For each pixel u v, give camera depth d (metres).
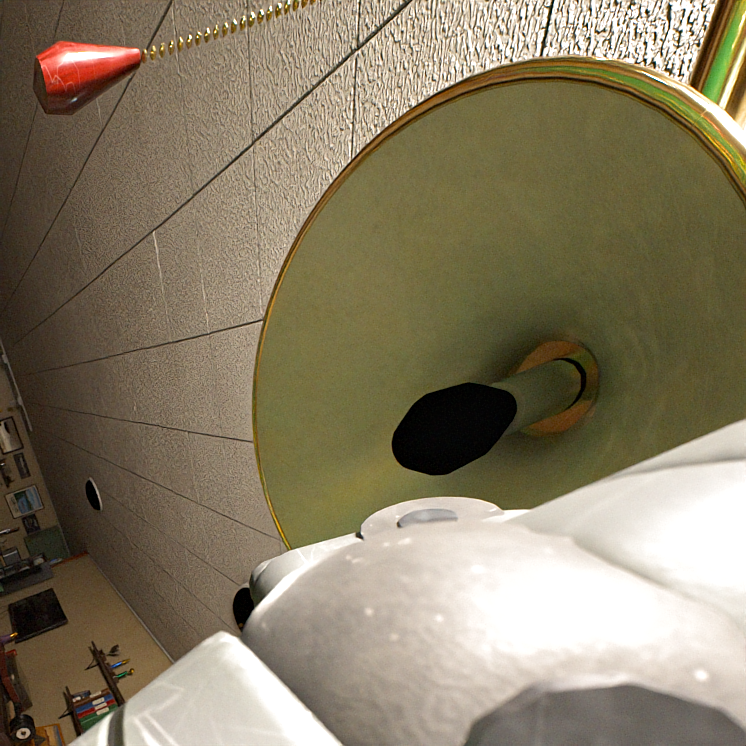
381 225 0.313
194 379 1.798
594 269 0.261
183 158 1.414
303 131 1.020
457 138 0.253
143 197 1.696
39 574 6.324
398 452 0.351
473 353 0.361
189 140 1.364
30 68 2.258
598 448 0.302
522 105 0.225
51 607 5.341
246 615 1.959
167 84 1.379
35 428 7.069
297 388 0.433
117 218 1.940
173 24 1.285
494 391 0.322
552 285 0.291
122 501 3.610
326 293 0.367
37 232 3.084
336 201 0.313
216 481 1.936
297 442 0.461
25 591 6.263
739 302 0.195
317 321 0.387
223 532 2.061
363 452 0.436
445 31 0.761
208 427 1.830
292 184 1.084
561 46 0.661
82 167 2.091
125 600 5.230
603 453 0.296
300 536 0.487
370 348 0.387
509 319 0.330
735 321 0.199
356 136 0.922
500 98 0.229
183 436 2.082
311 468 0.465
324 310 0.378
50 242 2.898
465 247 0.301
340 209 0.316
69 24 1.791
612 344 0.282
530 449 0.364
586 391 0.337
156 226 1.677
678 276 0.219
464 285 0.323
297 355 0.414
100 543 5.408
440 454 0.327
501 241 0.286
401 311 0.356
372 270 0.341
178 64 1.314
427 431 0.325
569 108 0.214
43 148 2.451
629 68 0.190
